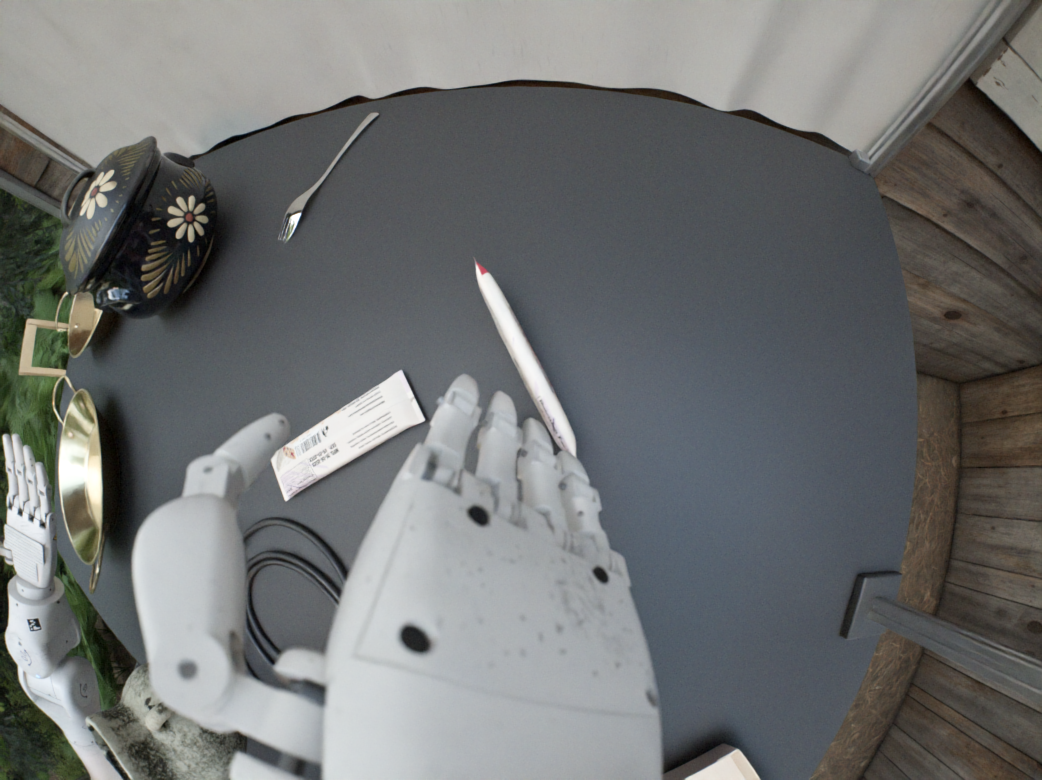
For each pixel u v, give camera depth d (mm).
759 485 217
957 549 656
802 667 181
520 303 262
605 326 250
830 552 196
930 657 573
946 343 596
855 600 178
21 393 1370
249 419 284
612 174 269
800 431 217
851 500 200
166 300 282
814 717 166
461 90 314
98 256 178
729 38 184
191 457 291
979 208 198
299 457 252
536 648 54
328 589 242
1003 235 192
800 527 205
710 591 210
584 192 270
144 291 248
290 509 264
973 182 175
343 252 294
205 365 305
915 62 95
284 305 296
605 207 265
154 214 220
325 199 311
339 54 269
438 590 53
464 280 271
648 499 228
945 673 453
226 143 426
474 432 252
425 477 90
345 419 252
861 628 167
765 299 235
